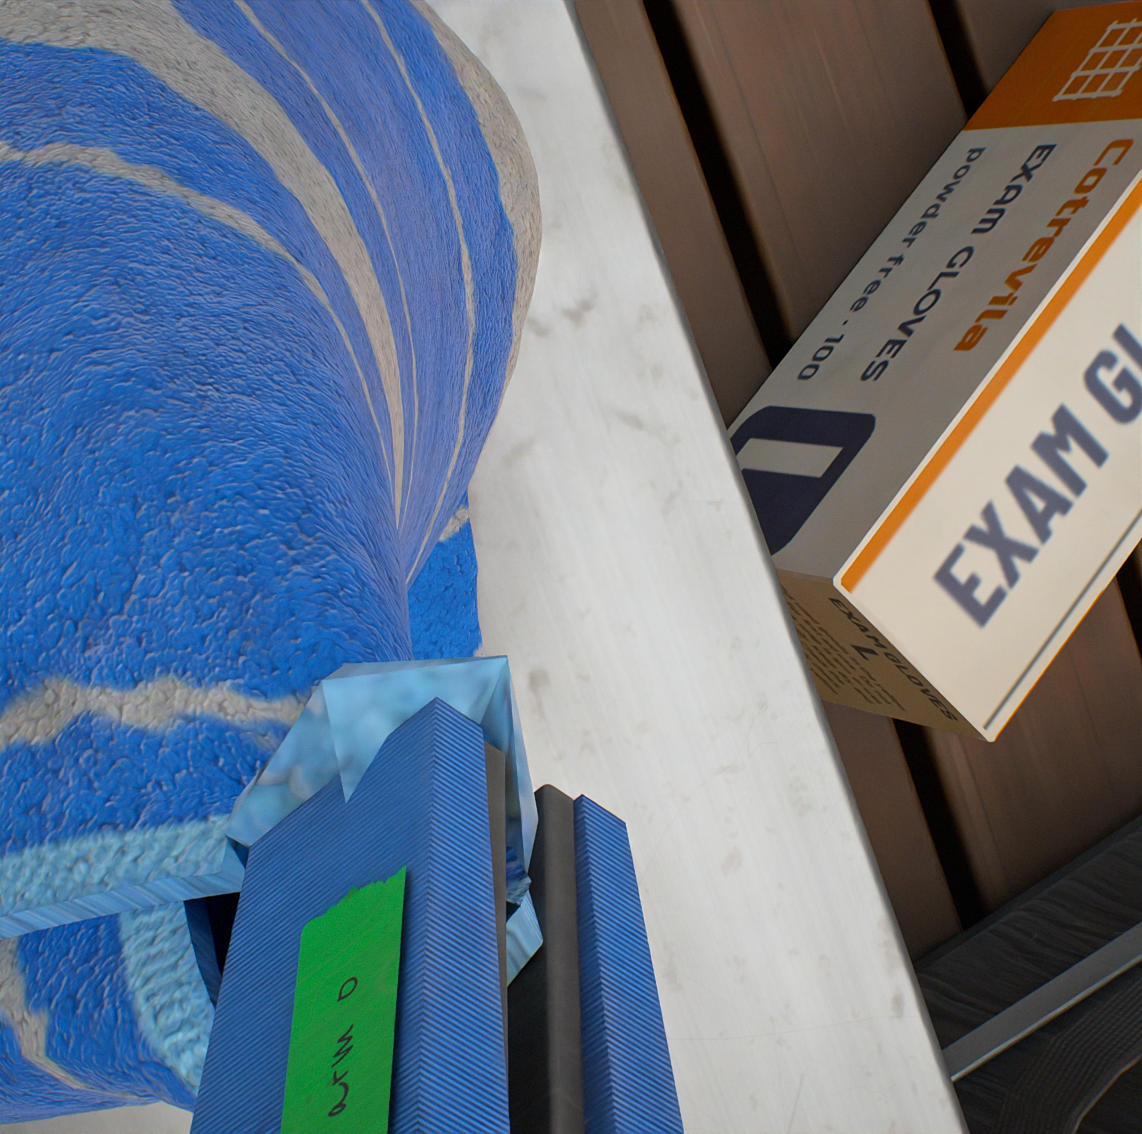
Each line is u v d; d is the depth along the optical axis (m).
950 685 0.811
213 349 0.188
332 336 0.202
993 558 0.814
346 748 0.142
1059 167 0.865
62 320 0.192
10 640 0.175
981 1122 0.838
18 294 0.197
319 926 0.134
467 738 0.140
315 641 0.157
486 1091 0.123
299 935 0.136
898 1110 0.444
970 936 0.952
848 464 0.834
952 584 0.809
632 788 0.421
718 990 0.430
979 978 0.919
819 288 0.919
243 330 0.192
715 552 0.424
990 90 0.941
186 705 0.160
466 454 0.327
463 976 0.127
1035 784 0.968
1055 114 0.892
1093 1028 0.801
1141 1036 0.786
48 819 0.164
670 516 0.420
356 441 0.187
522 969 0.137
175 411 0.179
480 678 0.143
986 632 0.815
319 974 0.131
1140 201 0.825
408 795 0.136
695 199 0.899
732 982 0.431
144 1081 0.150
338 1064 0.125
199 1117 0.133
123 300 0.194
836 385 0.874
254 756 0.155
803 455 0.858
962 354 0.829
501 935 0.133
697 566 0.423
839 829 0.436
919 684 0.818
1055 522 0.821
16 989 0.162
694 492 0.421
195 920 0.156
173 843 0.156
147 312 0.192
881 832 0.945
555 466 0.412
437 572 0.401
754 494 0.864
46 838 0.164
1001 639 0.817
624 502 0.417
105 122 0.218
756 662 0.428
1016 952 0.925
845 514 0.814
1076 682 0.972
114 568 0.171
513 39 0.404
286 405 0.182
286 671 0.157
